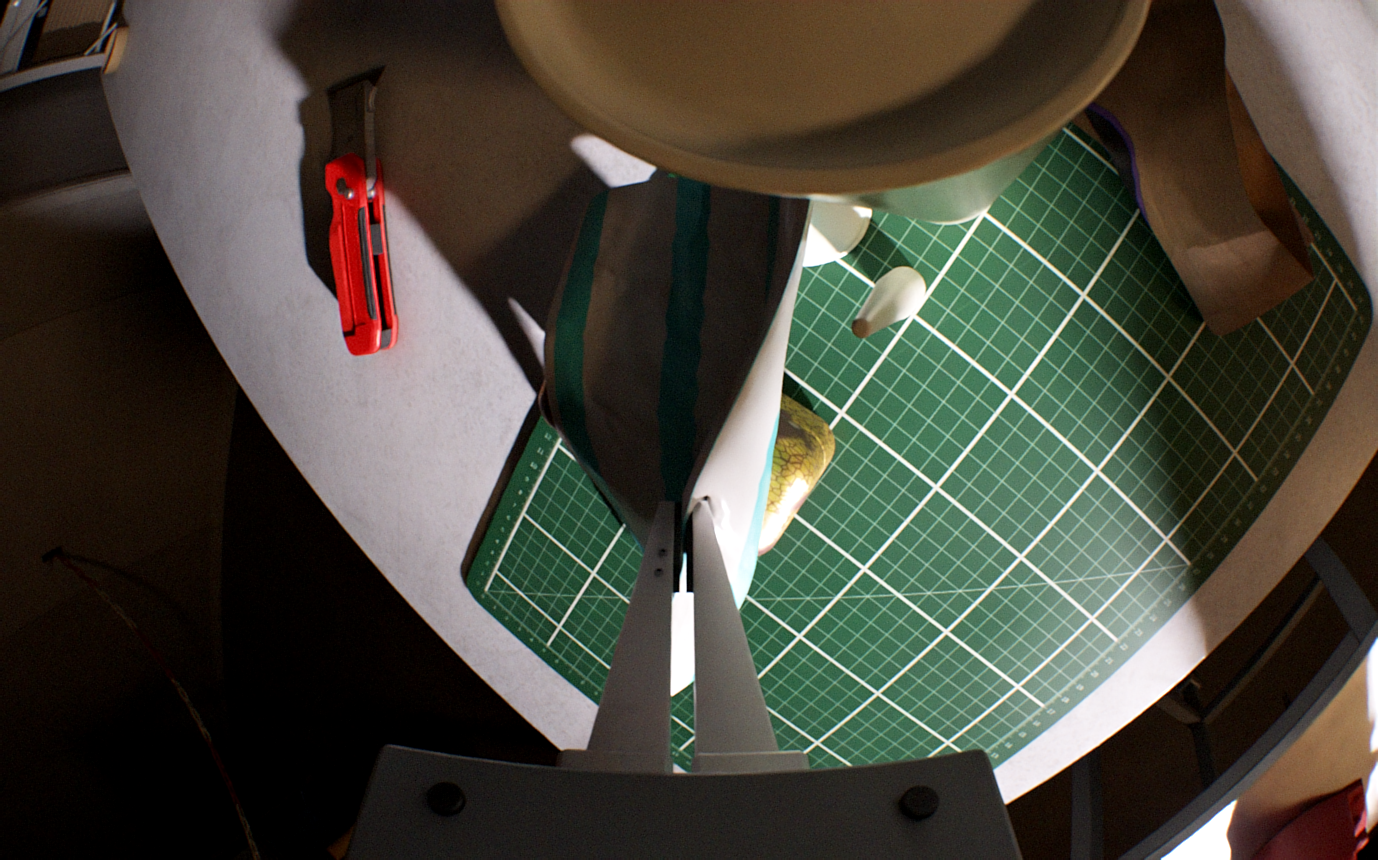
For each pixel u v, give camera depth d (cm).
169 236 47.0
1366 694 21.8
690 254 24.7
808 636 30.8
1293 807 25.9
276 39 34.4
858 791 8.9
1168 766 95.6
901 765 9.3
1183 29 13.7
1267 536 20.5
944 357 24.9
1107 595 24.5
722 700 13.3
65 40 73.5
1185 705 74.7
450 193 31.8
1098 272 21.4
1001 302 23.4
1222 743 89.1
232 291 43.0
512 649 39.7
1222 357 19.9
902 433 26.4
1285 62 14.0
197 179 42.5
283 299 40.0
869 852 7.8
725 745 12.1
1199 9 12.6
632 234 25.2
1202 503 21.7
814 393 27.4
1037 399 23.8
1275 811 26.8
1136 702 25.1
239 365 44.9
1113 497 23.4
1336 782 23.3
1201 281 17.5
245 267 41.4
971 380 24.7
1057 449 24.0
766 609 31.3
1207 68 13.1
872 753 31.5
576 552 34.7
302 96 34.5
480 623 40.2
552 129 28.6
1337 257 15.6
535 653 38.6
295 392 41.9
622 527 33.1
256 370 43.8
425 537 39.8
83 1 69.1
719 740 12.3
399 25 30.0
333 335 38.4
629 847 8.0
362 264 32.8
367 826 7.6
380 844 7.4
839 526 28.6
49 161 72.3
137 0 46.0
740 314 23.8
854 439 27.3
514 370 33.2
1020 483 25.0
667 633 15.3
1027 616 26.3
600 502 33.1
